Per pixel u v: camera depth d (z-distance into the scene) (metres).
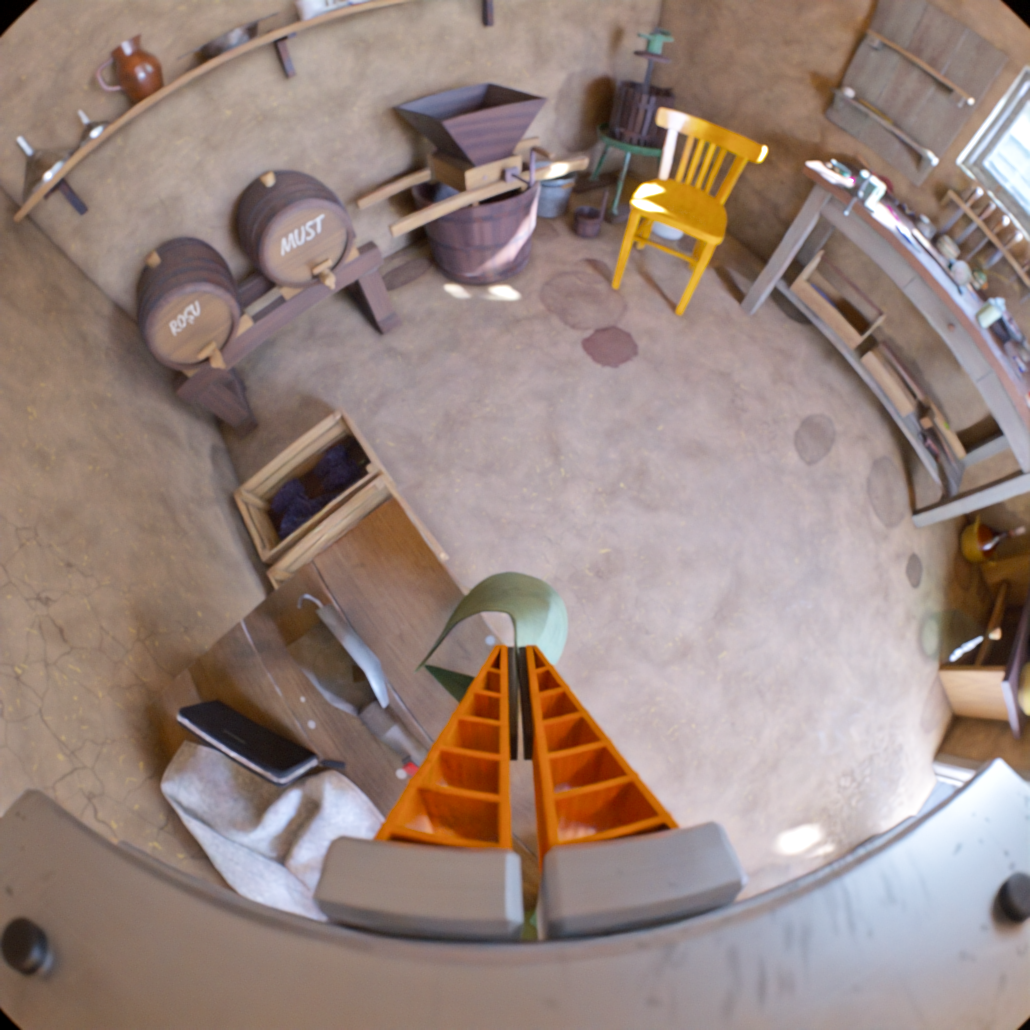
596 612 1.221
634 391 1.423
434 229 1.278
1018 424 0.611
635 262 1.623
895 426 1.426
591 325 1.505
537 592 0.211
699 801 1.048
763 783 1.052
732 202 1.555
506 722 0.068
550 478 1.333
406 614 0.443
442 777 0.061
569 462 1.347
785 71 0.702
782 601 1.221
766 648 1.180
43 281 0.415
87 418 0.561
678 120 0.930
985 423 0.993
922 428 1.180
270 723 0.404
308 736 0.405
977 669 0.872
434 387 1.426
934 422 1.194
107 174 0.446
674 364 1.461
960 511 1.012
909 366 1.281
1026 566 0.903
